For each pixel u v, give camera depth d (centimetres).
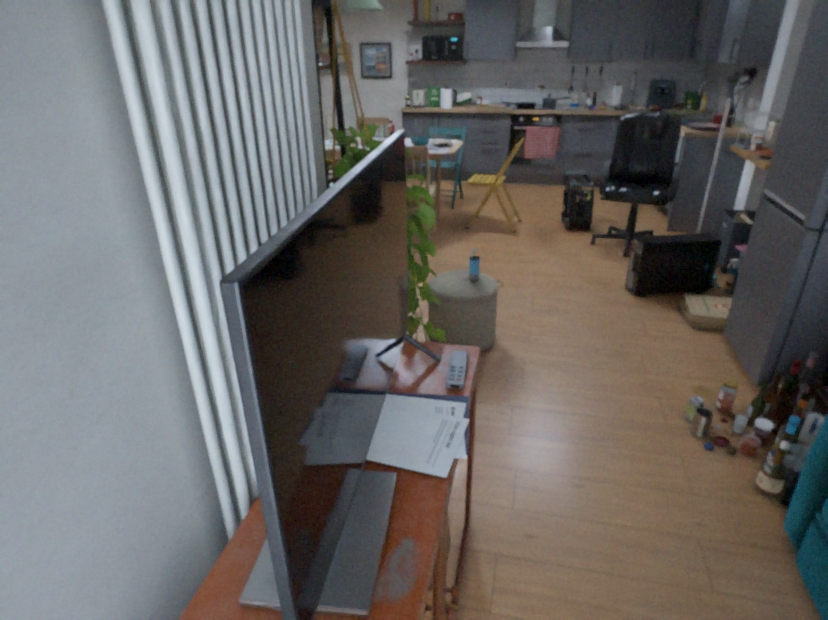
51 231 71.1
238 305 49.9
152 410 93.9
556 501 211.5
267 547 98.0
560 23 646.8
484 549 191.7
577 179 671.6
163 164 86.5
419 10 672.9
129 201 84.3
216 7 87.7
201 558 113.2
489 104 687.2
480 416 260.2
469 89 699.8
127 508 89.9
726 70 565.5
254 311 52.6
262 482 59.7
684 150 480.2
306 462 70.9
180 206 84.0
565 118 638.8
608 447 239.6
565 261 444.5
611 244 481.2
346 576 92.6
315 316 71.5
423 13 673.4
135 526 92.2
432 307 308.1
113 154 80.3
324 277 74.5
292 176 122.1
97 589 84.9
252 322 52.3
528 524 201.5
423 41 654.5
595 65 657.4
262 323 54.6
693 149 478.3
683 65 638.0
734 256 407.6
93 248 78.2
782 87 398.2
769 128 376.6
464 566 185.5
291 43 114.2
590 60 656.2
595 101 664.7
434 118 669.9
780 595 174.9
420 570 95.9
